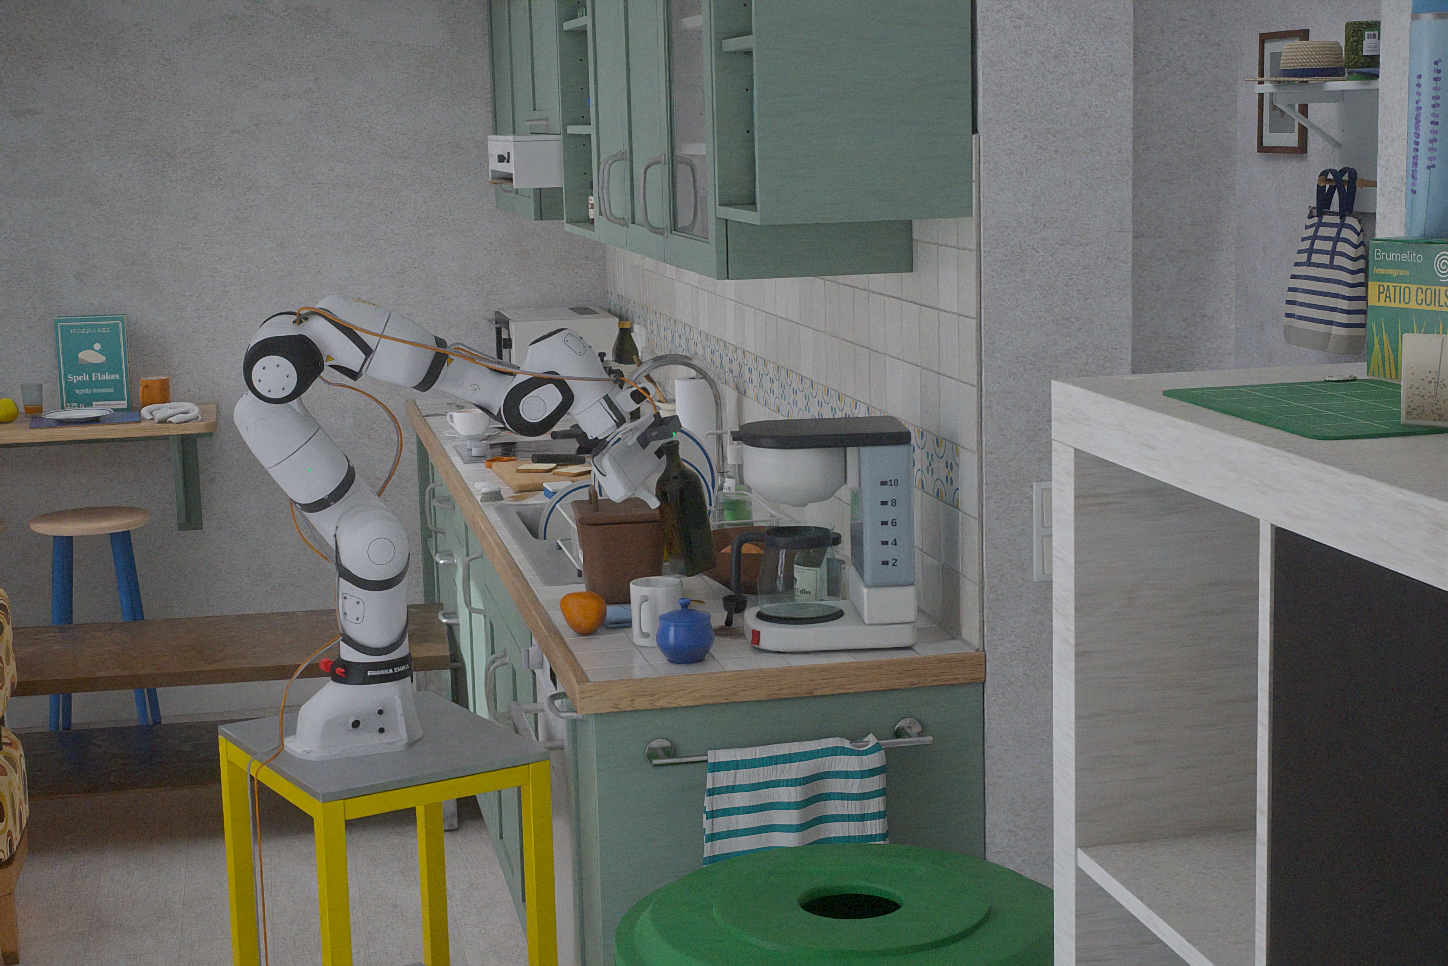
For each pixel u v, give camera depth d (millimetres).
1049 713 3418
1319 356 5921
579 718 3376
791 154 3216
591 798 3357
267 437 3512
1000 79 3247
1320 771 1426
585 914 3566
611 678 3285
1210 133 3433
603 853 3314
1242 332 6371
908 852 2974
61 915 4976
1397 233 2101
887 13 3213
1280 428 1531
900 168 3252
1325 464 1385
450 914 4910
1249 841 1868
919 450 3622
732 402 5027
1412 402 1506
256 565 6620
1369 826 1367
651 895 2915
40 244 6354
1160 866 1812
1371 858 1367
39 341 6394
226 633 5691
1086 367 3343
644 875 3333
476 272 6621
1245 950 1630
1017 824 3435
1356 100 5609
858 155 3236
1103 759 1858
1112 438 1724
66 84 6303
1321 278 5645
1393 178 2102
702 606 3745
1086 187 3300
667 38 3846
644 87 4103
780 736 3344
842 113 3222
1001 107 3254
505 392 3543
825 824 3309
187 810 5709
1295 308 5788
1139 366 3468
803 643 3387
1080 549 1825
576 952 3643
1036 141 3273
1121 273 3332
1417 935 1318
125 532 6351
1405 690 1313
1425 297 1750
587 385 3539
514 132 6069
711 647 3368
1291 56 5382
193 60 6363
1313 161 5890
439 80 6513
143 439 6485
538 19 5470
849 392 4029
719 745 3326
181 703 6625
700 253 3648
